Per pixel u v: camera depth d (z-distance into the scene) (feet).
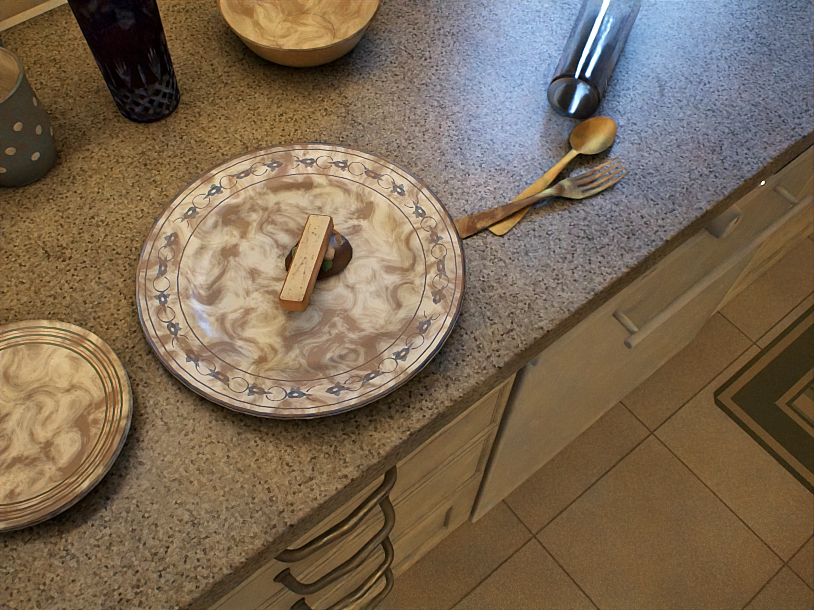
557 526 4.789
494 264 2.174
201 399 1.948
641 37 2.664
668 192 2.318
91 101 2.460
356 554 2.578
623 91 2.530
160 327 1.980
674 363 5.380
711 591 4.610
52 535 1.771
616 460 5.013
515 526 4.784
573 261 2.184
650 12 2.731
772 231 3.123
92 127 2.405
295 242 2.175
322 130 2.417
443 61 2.584
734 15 2.731
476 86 2.528
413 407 1.949
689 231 2.317
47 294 2.095
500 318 2.085
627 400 5.230
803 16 2.736
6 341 1.956
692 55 2.623
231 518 1.798
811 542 4.769
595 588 4.606
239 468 1.859
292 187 2.252
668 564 4.685
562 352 2.830
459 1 2.740
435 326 1.998
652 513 4.842
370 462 1.874
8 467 1.815
